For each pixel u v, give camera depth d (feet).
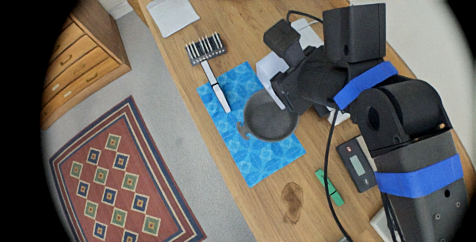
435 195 0.433
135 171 4.307
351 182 1.838
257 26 2.327
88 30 3.464
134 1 4.332
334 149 1.925
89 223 3.971
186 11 2.393
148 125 4.611
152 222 4.013
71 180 4.234
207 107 2.051
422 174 0.443
